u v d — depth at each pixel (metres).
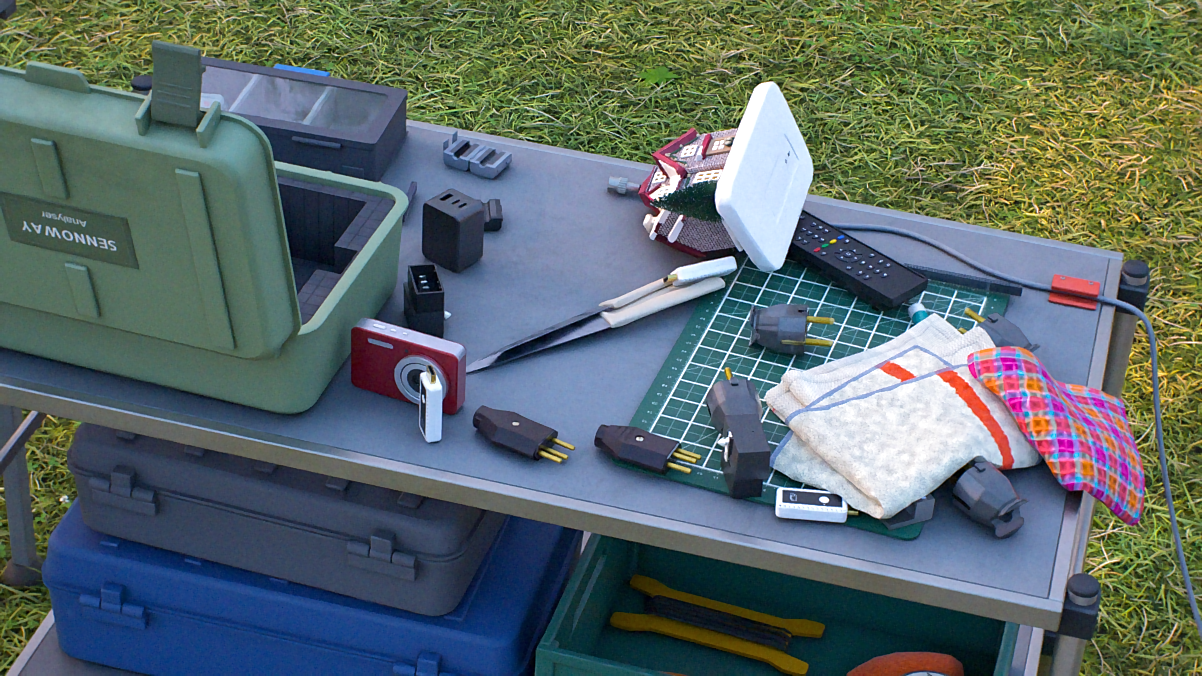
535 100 3.502
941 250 2.120
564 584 2.248
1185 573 2.123
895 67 3.623
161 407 1.874
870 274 2.030
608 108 3.492
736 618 2.285
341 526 2.043
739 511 1.809
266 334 1.745
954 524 1.810
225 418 1.867
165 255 1.710
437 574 2.042
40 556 2.622
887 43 3.717
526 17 3.717
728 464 1.820
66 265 1.749
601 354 1.964
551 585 2.177
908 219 2.160
